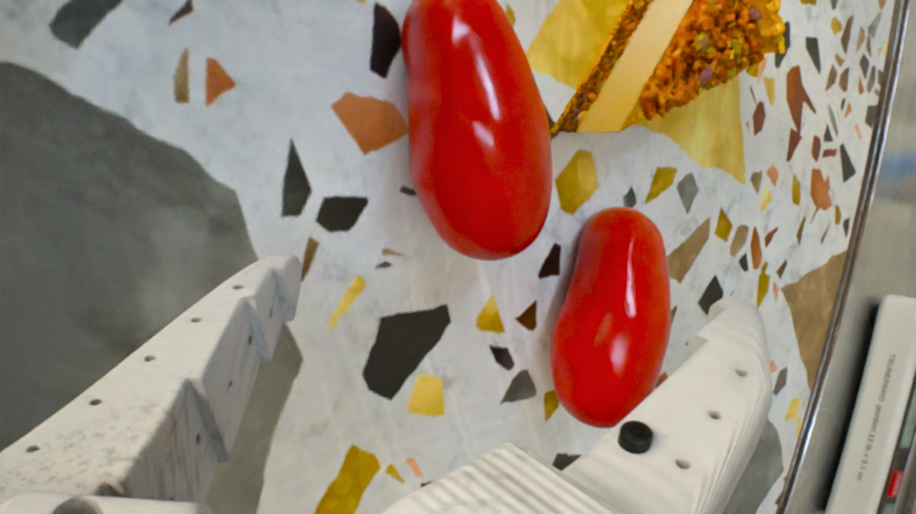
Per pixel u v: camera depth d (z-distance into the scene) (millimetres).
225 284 105
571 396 215
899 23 529
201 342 91
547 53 220
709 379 84
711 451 73
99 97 143
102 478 67
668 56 206
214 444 92
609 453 72
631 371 209
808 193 346
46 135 137
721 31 221
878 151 519
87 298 147
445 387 214
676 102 206
